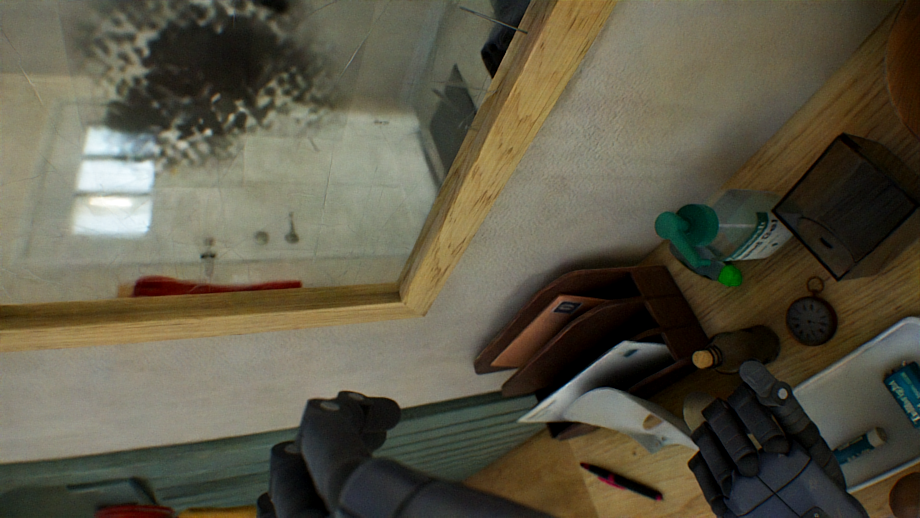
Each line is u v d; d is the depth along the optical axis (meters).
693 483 0.534
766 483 0.291
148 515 0.722
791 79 0.380
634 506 0.616
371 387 0.695
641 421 0.529
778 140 0.438
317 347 0.536
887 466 0.350
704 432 0.345
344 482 0.108
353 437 0.126
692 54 0.327
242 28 0.215
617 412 0.547
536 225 0.456
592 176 0.416
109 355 0.426
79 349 0.404
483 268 0.496
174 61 0.217
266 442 0.714
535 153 0.368
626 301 0.503
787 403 0.305
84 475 0.610
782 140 0.434
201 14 0.203
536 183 0.401
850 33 0.350
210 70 0.227
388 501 0.100
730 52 0.335
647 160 0.420
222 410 0.610
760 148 0.455
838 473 0.287
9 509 0.696
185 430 0.633
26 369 0.404
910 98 0.312
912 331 0.338
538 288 0.577
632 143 0.393
